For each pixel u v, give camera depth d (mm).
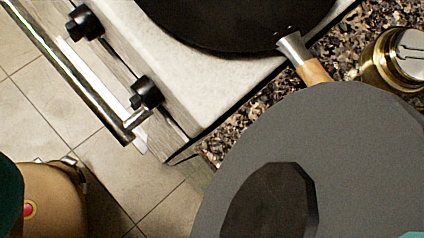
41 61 1162
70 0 432
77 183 926
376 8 396
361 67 369
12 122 1106
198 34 322
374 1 397
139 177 1152
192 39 318
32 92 1136
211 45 321
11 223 66
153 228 1131
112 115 438
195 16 329
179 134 421
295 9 352
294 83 356
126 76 435
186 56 333
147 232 1125
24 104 1124
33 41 441
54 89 1152
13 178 66
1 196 62
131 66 398
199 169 687
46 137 1118
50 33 921
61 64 437
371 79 360
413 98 382
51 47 439
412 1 409
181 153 737
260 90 348
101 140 1151
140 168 1159
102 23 364
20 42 1160
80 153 1130
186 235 1147
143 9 314
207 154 323
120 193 1131
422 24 405
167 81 326
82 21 357
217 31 329
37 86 1143
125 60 402
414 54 335
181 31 318
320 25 373
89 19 359
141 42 327
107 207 1115
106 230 1101
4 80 1127
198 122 329
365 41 384
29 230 827
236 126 334
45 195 848
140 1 315
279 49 338
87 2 353
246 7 344
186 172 901
